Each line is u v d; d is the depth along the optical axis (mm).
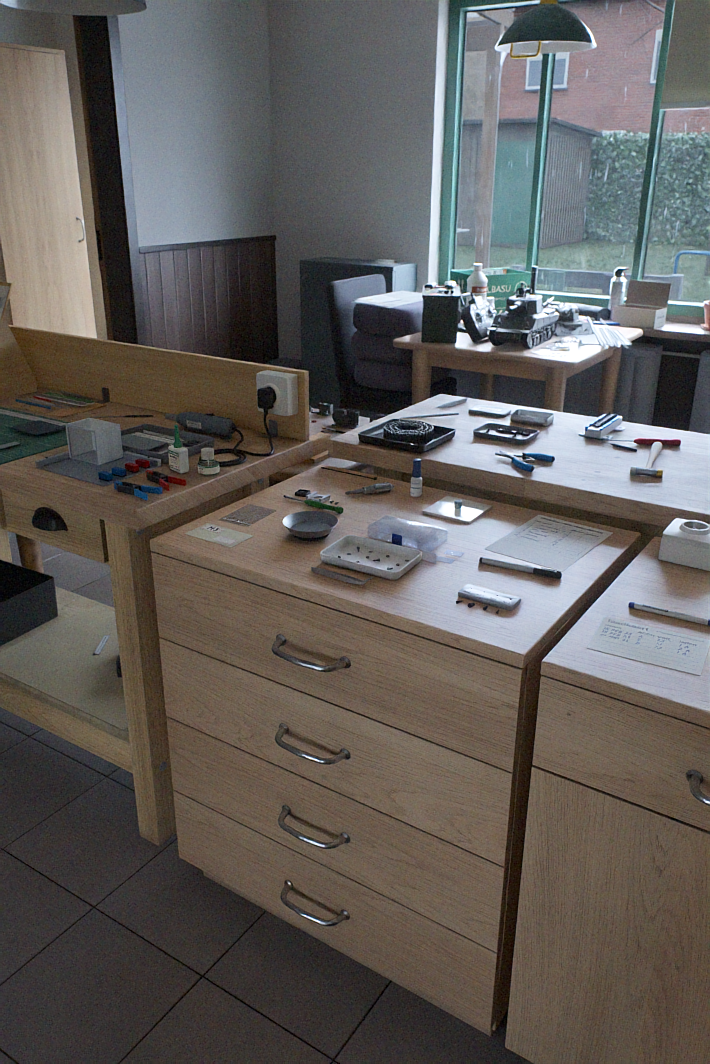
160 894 1844
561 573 1411
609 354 3860
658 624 1275
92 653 2248
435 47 4195
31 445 1895
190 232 4506
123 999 1614
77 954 1705
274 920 1782
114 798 2122
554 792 1237
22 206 4969
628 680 1135
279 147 4847
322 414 2530
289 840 1608
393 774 1404
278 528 1606
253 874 1704
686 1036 1246
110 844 1979
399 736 1369
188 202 4451
